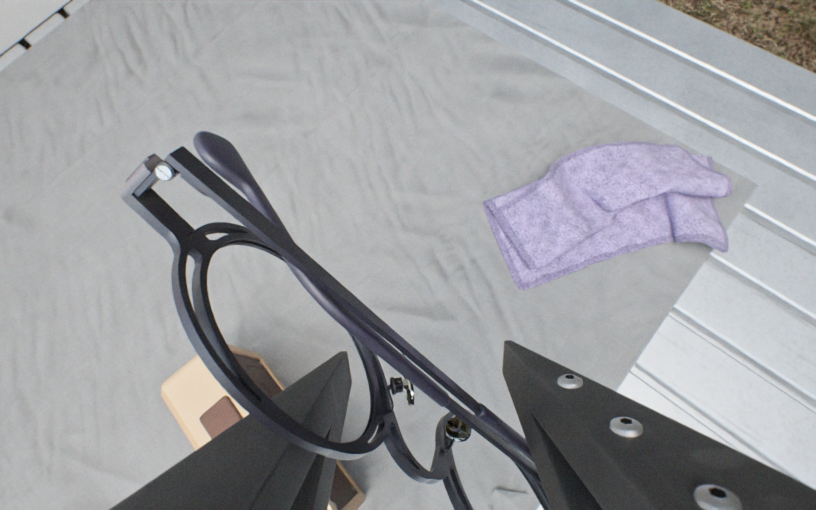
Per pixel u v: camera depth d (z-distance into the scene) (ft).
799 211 1.172
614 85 1.352
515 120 1.338
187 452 1.100
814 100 1.277
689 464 0.176
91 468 1.106
